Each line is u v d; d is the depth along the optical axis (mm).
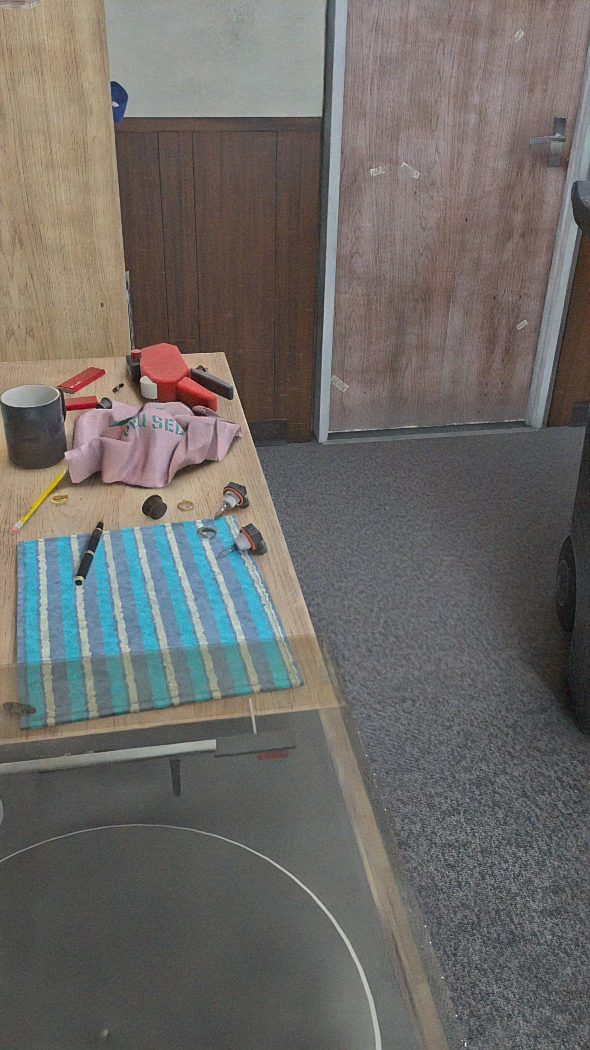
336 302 3045
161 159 2661
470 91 2769
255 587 998
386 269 3016
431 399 3305
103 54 1753
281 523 2758
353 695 2099
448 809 1814
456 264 3051
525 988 1493
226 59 2554
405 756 1936
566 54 2763
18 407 1183
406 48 2673
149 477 1190
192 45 2520
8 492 1179
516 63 2750
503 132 2851
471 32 2682
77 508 1147
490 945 1559
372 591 2459
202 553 1055
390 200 2899
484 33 2690
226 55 2548
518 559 2610
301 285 2937
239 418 1392
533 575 2541
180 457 1183
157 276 2838
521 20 2689
